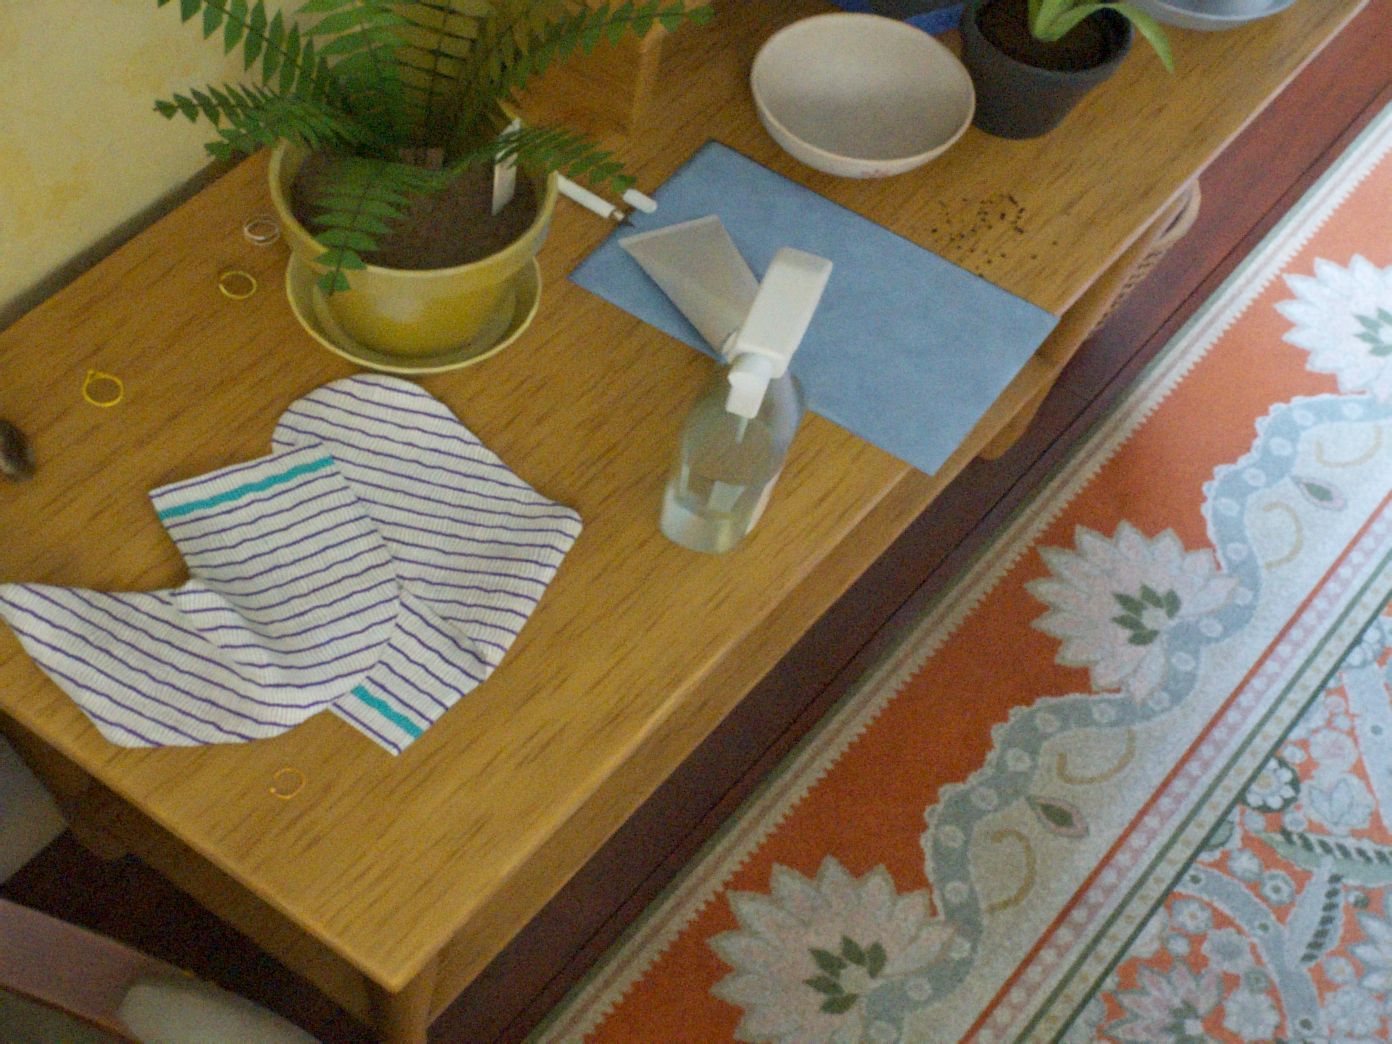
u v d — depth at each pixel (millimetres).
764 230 1065
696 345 1019
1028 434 1922
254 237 1014
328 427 964
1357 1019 1637
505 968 1578
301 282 995
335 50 851
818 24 1082
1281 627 1833
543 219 899
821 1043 1571
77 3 870
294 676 879
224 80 1016
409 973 833
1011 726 1743
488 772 882
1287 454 1941
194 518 926
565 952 1591
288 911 842
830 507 979
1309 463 1938
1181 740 1757
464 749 886
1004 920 1646
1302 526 1897
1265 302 2042
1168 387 1967
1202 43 1188
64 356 971
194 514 927
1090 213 1104
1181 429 1941
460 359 993
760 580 951
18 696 874
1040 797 1710
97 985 926
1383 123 2204
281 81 816
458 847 861
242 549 923
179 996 916
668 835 1655
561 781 883
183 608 866
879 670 1758
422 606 916
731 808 1675
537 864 1406
